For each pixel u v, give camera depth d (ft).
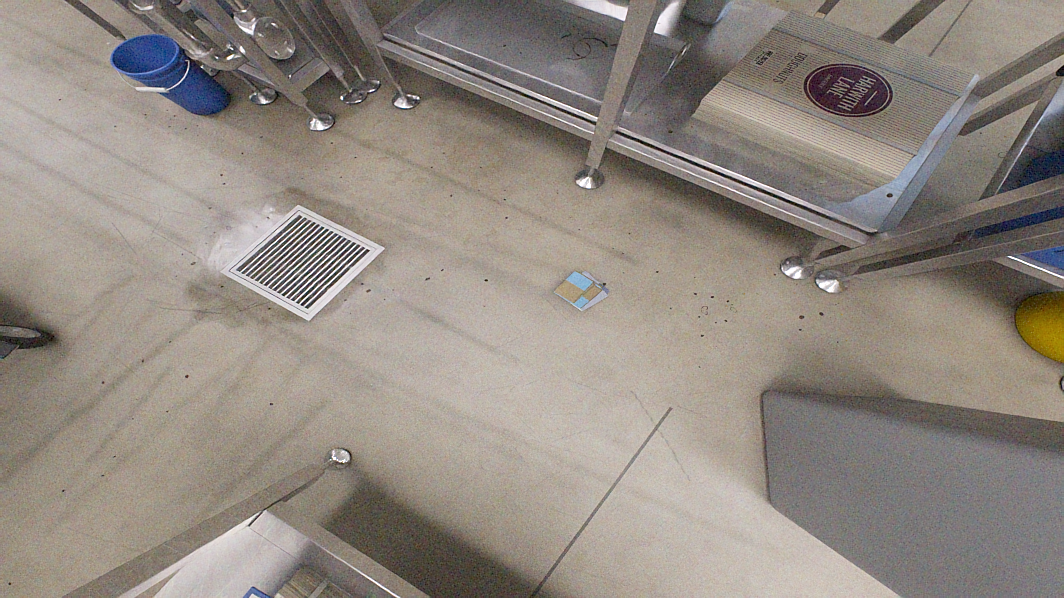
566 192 3.119
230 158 3.262
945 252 2.009
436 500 2.474
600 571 2.346
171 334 2.820
